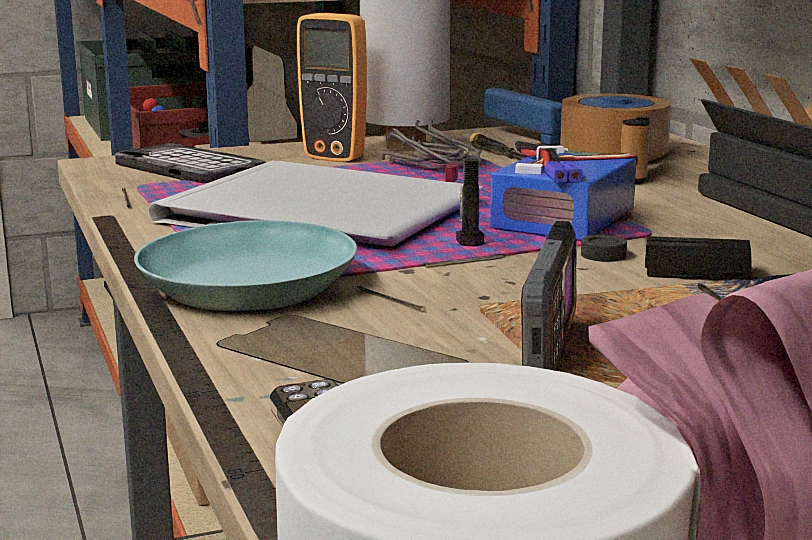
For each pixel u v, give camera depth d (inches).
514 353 27.54
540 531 15.62
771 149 38.58
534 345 24.48
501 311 29.99
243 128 55.01
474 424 19.66
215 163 44.92
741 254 32.26
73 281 136.55
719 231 37.40
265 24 117.40
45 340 127.83
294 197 38.93
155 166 45.26
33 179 131.82
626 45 52.51
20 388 115.38
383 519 15.91
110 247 35.86
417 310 30.41
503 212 37.11
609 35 53.05
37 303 135.77
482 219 38.59
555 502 16.32
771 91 46.38
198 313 30.26
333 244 33.40
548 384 20.08
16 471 98.73
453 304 30.85
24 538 88.43
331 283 31.24
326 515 16.06
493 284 32.41
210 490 22.49
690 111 51.64
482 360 27.13
